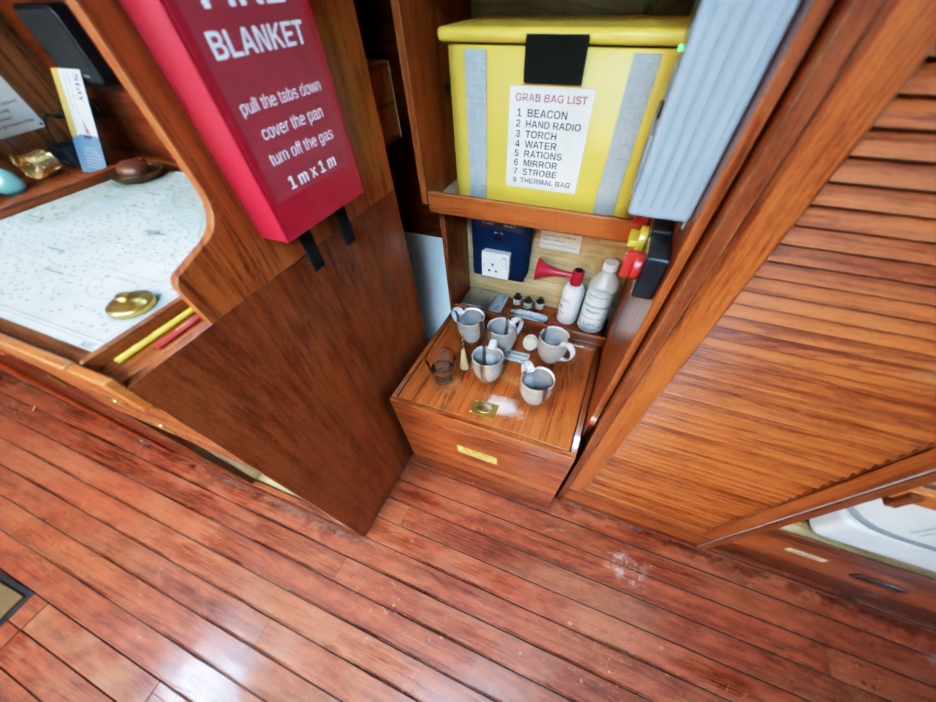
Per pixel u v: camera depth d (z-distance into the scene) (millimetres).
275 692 870
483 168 701
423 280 1305
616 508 1059
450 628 947
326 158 473
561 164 643
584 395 916
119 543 1112
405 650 918
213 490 1220
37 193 694
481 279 1164
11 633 963
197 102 338
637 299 627
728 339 456
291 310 555
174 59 311
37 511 1186
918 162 271
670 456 733
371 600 995
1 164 775
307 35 397
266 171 400
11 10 704
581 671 883
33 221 650
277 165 410
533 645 920
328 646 928
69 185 729
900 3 218
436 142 730
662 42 476
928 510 621
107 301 479
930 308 349
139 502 1198
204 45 312
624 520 1114
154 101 327
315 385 664
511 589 1004
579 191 669
